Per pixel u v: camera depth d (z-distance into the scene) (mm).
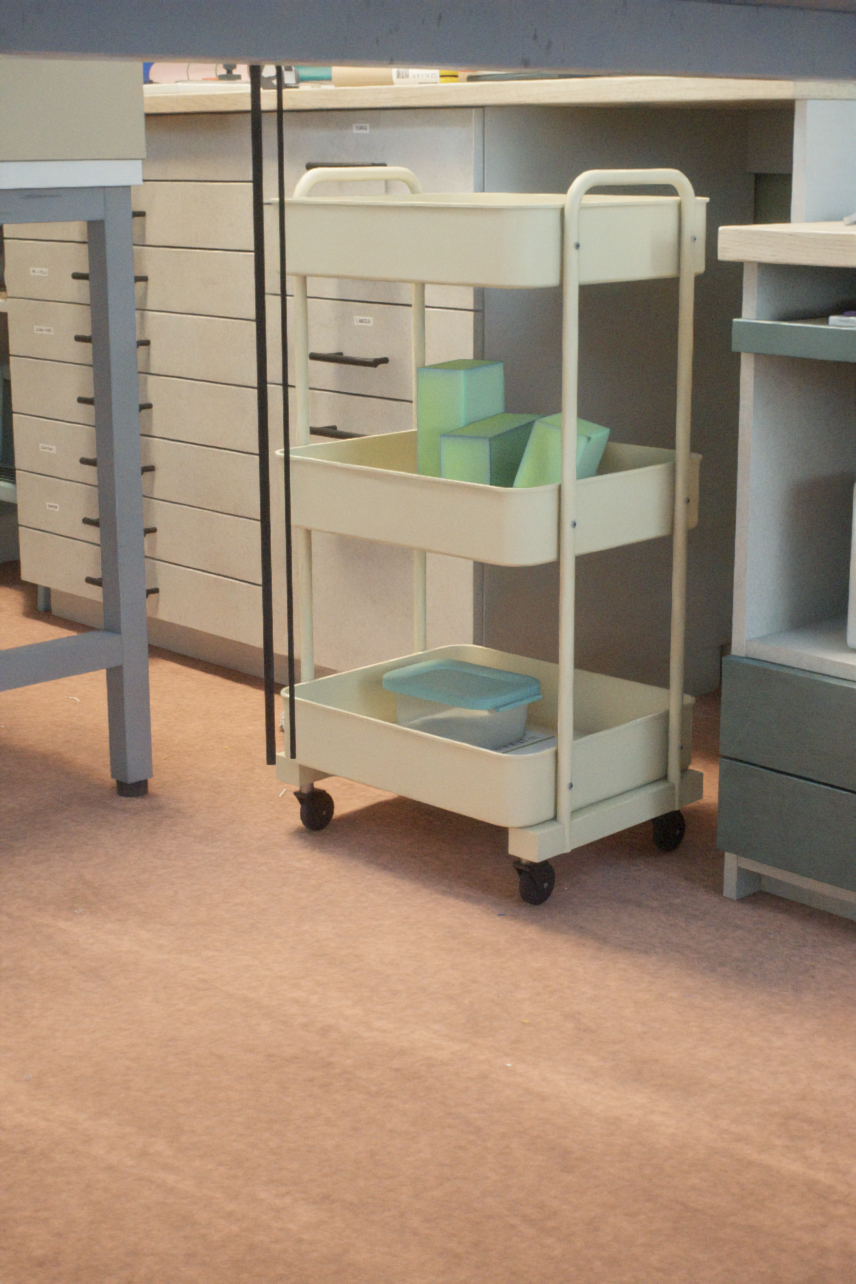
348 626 2900
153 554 3237
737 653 2175
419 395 2319
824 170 2212
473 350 2617
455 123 2570
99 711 2993
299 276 2333
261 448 1005
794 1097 1772
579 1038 1893
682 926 2163
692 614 3021
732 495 3037
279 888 2279
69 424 3356
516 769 2155
